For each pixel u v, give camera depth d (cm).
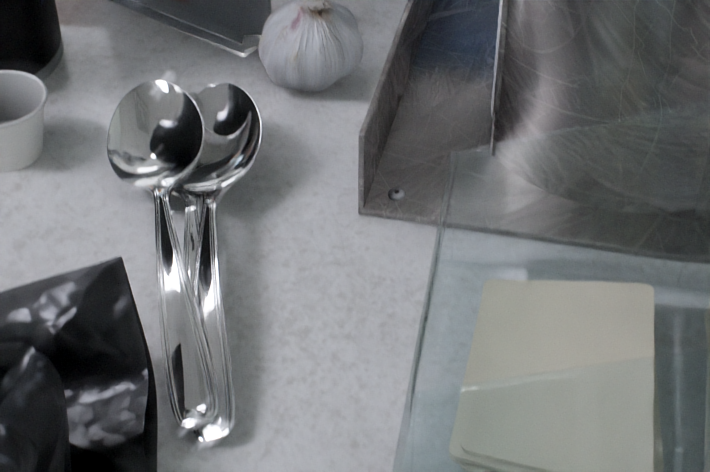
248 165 58.0
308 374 51.7
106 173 61.1
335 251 57.1
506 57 57.6
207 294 52.3
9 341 48.8
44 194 60.0
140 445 46.6
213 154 60.5
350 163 61.7
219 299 52.0
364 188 57.9
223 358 50.2
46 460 41.2
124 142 60.7
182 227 58.2
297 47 63.2
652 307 52.6
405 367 52.0
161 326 51.3
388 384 51.3
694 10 51.6
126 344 48.5
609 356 50.6
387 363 52.1
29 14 64.0
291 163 61.7
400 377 51.6
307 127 63.8
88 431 47.3
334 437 49.3
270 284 55.5
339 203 59.5
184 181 59.2
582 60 54.3
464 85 65.7
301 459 48.5
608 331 51.6
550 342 51.1
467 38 68.9
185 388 49.4
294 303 54.7
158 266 53.2
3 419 39.8
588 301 52.8
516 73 57.3
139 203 59.5
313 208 59.2
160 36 69.7
